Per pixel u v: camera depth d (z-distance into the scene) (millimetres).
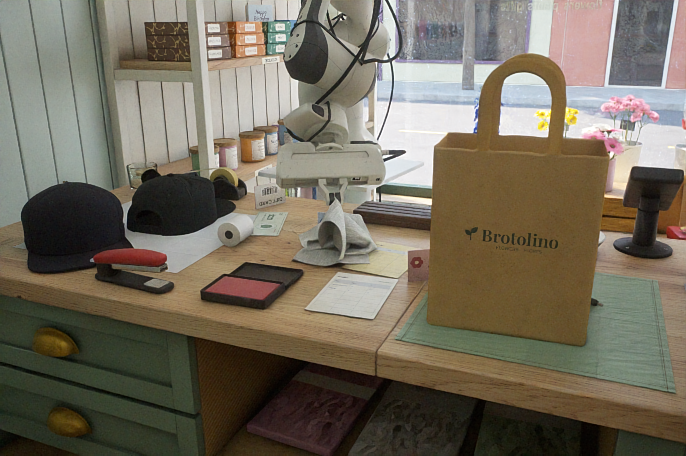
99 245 1122
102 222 1120
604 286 972
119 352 1017
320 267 1057
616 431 735
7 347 1118
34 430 1162
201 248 1147
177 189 1233
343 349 804
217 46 1765
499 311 814
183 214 1221
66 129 1655
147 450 1064
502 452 1024
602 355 771
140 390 1013
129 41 1813
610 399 686
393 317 877
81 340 1045
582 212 741
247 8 2242
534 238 769
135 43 1837
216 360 1017
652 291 953
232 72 2327
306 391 1196
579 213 743
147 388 1005
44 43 1560
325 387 1208
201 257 1103
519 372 737
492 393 739
